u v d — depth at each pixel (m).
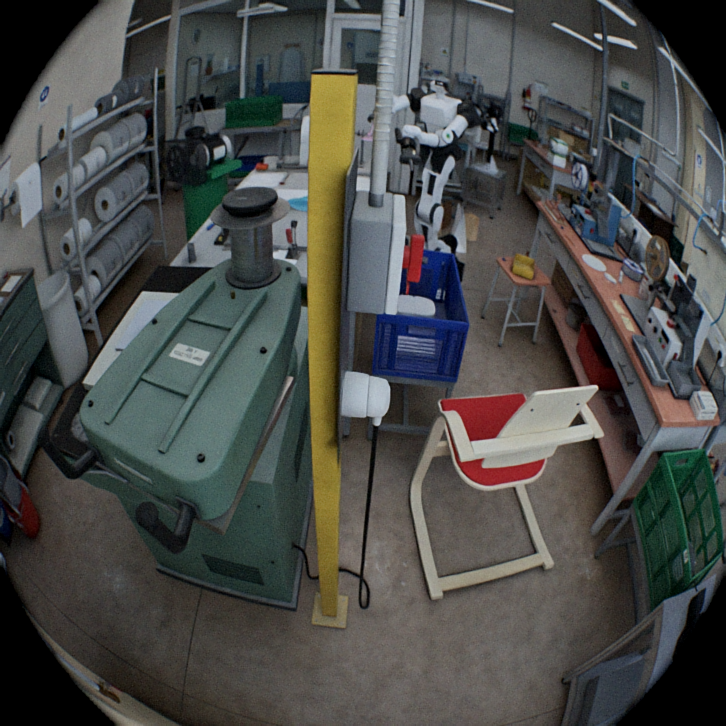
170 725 0.679
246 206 0.864
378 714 1.149
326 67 4.034
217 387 0.734
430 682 1.261
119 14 1.793
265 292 0.934
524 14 5.462
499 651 1.346
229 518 0.674
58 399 1.994
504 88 6.566
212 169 2.619
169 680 1.095
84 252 2.292
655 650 0.591
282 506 1.190
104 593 1.302
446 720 1.115
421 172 5.005
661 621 0.663
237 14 3.563
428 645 1.391
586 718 0.799
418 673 1.294
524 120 6.884
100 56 1.910
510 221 4.637
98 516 1.599
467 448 1.267
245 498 1.000
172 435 0.633
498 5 4.847
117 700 0.359
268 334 0.855
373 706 1.177
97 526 1.556
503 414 1.708
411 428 2.117
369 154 4.655
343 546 1.724
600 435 1.318
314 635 1.403
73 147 2.094
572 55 5.760
